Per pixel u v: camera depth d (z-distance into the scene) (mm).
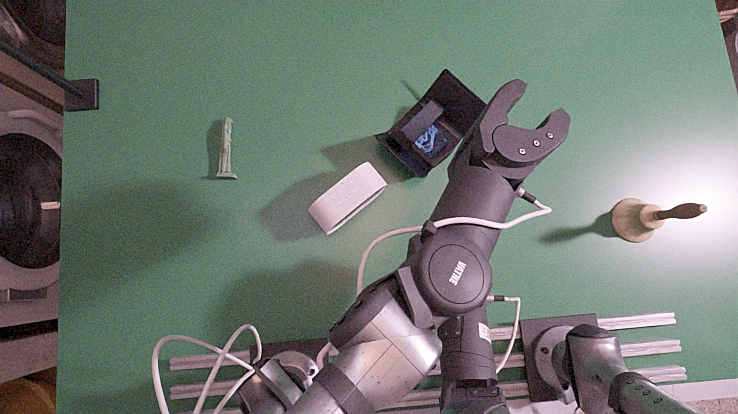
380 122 796
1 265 923
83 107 787
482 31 826
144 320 737
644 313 733
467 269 335
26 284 991
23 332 1348
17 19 1035
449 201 380
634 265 753
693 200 772
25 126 1044
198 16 830
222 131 775
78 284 747
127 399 716
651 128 794
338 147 788
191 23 828
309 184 776
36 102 1157
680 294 745
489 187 380
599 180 778
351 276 750
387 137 756
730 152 787
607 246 759
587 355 581
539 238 761
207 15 831
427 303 326
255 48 820
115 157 784
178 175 779
